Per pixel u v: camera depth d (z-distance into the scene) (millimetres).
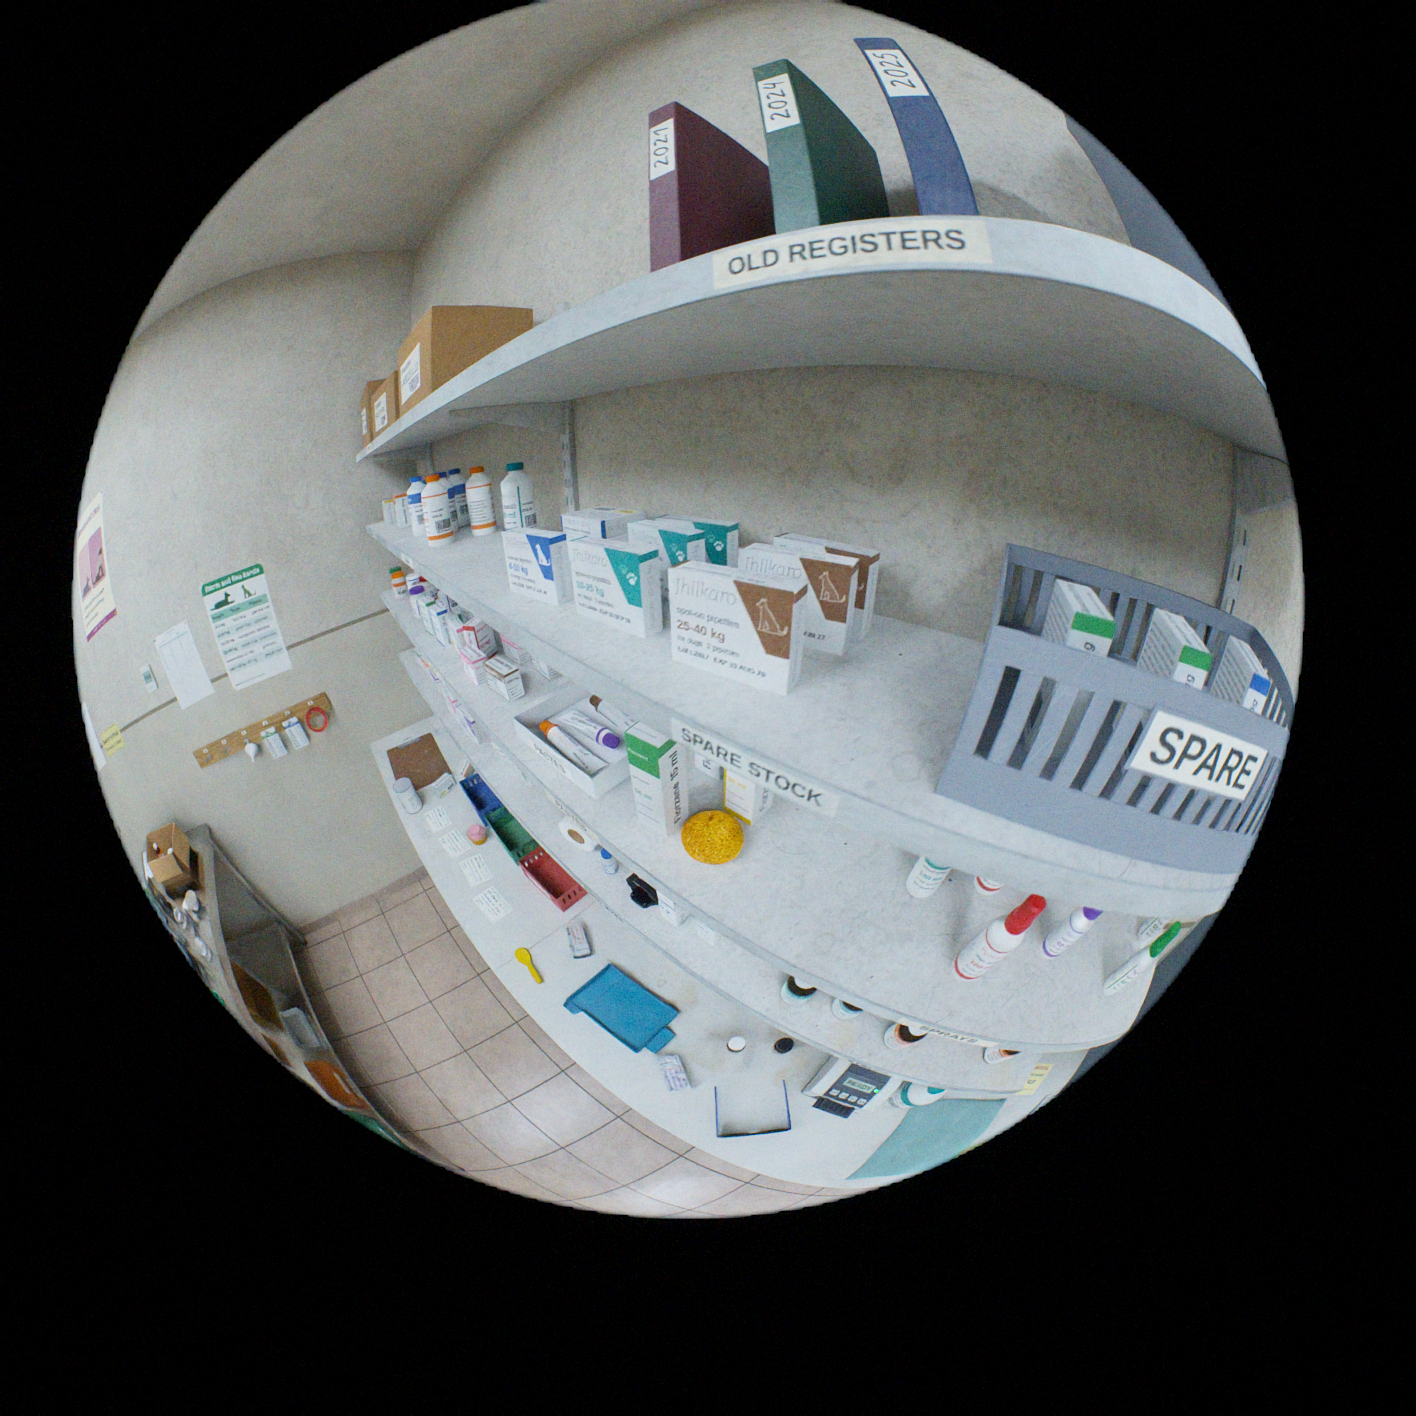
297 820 1097
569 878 956
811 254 123
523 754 588
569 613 428
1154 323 56
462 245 759
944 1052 246
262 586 962
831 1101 320
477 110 374
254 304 593
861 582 336
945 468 323
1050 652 129
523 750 596
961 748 169
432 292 948
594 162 423
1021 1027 137
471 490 783
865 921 320
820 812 209
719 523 446
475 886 889
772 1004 401
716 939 501
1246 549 101
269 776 1003
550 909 857
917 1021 198
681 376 452
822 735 242
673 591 311
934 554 355
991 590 325
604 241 477
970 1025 170
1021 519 287
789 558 329
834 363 338
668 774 422
